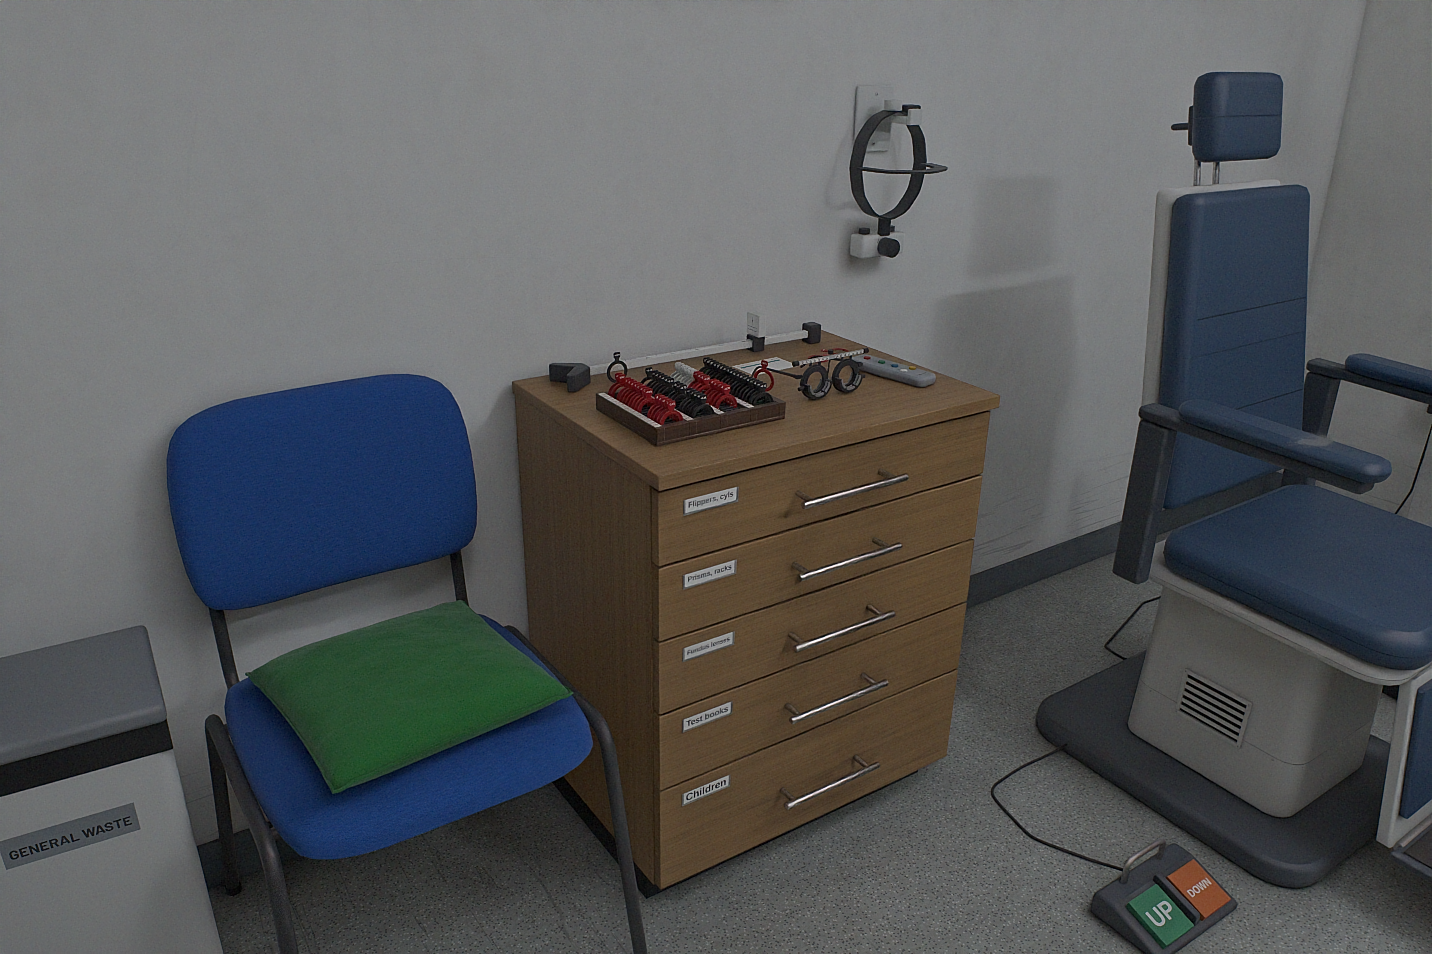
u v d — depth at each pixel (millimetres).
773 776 1765
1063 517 2818
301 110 1462
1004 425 2549
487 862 1856
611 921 1738
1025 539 2755
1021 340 2479
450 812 1365
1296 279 1968
